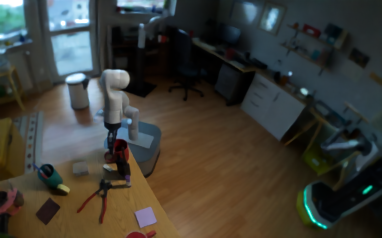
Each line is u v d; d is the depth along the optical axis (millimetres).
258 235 1140
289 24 1998
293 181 1667
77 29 1955
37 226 381
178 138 1898
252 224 1222
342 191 956
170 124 2056
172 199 1315
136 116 1193
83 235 428
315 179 1729
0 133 871
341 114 1713
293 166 1862
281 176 1706
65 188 503
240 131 2219
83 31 2033
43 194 484
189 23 2916
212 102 2657
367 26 1089
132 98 2322
